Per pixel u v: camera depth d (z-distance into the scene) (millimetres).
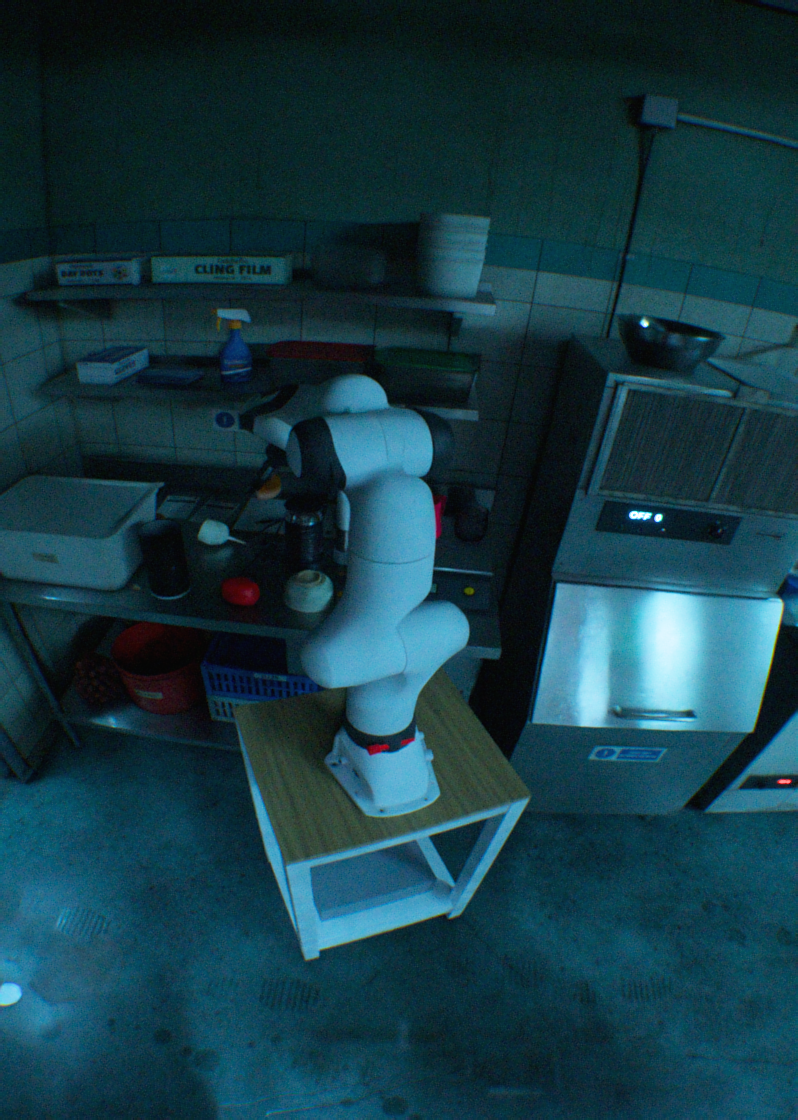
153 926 1386
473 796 1015
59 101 1199
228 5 1048
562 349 1595
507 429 1764
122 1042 1082
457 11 1046
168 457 1905
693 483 1284
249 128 1262
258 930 1420
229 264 1320
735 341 1521
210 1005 1209
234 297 1314
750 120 1136
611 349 1332
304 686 1814
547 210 1357
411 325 1587
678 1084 1048
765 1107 962
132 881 1499
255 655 1915
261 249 1472
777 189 1239
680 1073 1075
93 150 1293
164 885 1504
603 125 1200
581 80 1133
